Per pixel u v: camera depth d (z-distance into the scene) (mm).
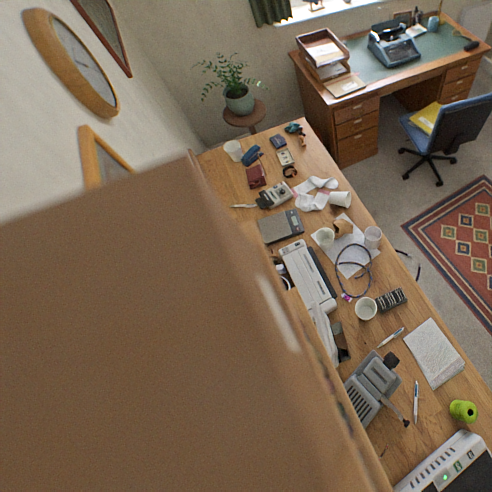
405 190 2548
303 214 1514
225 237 232
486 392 1130
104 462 158
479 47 2397
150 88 1487
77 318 195
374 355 1116
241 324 197
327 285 1292
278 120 2742
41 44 598
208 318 198
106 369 181
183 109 2221
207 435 166
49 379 177
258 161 1686
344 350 1188
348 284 1332
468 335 1952
